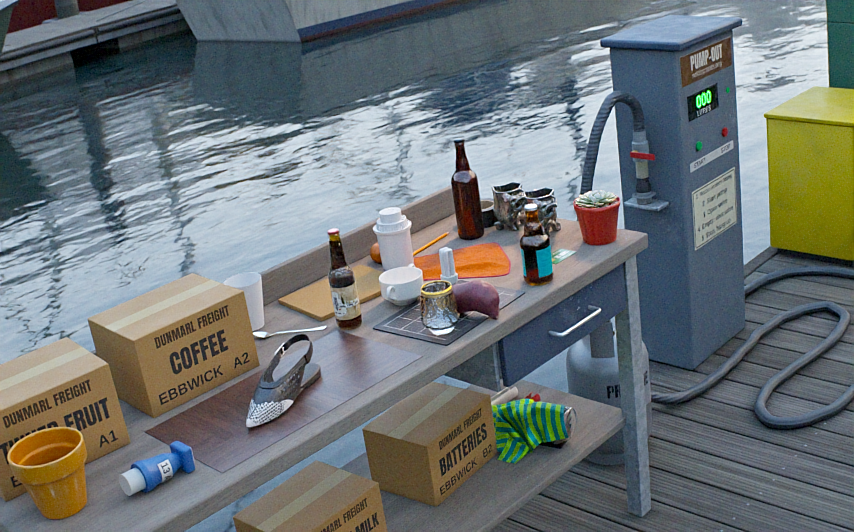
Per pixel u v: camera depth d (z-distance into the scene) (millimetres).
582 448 2870
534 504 3225
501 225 2965
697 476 3226
